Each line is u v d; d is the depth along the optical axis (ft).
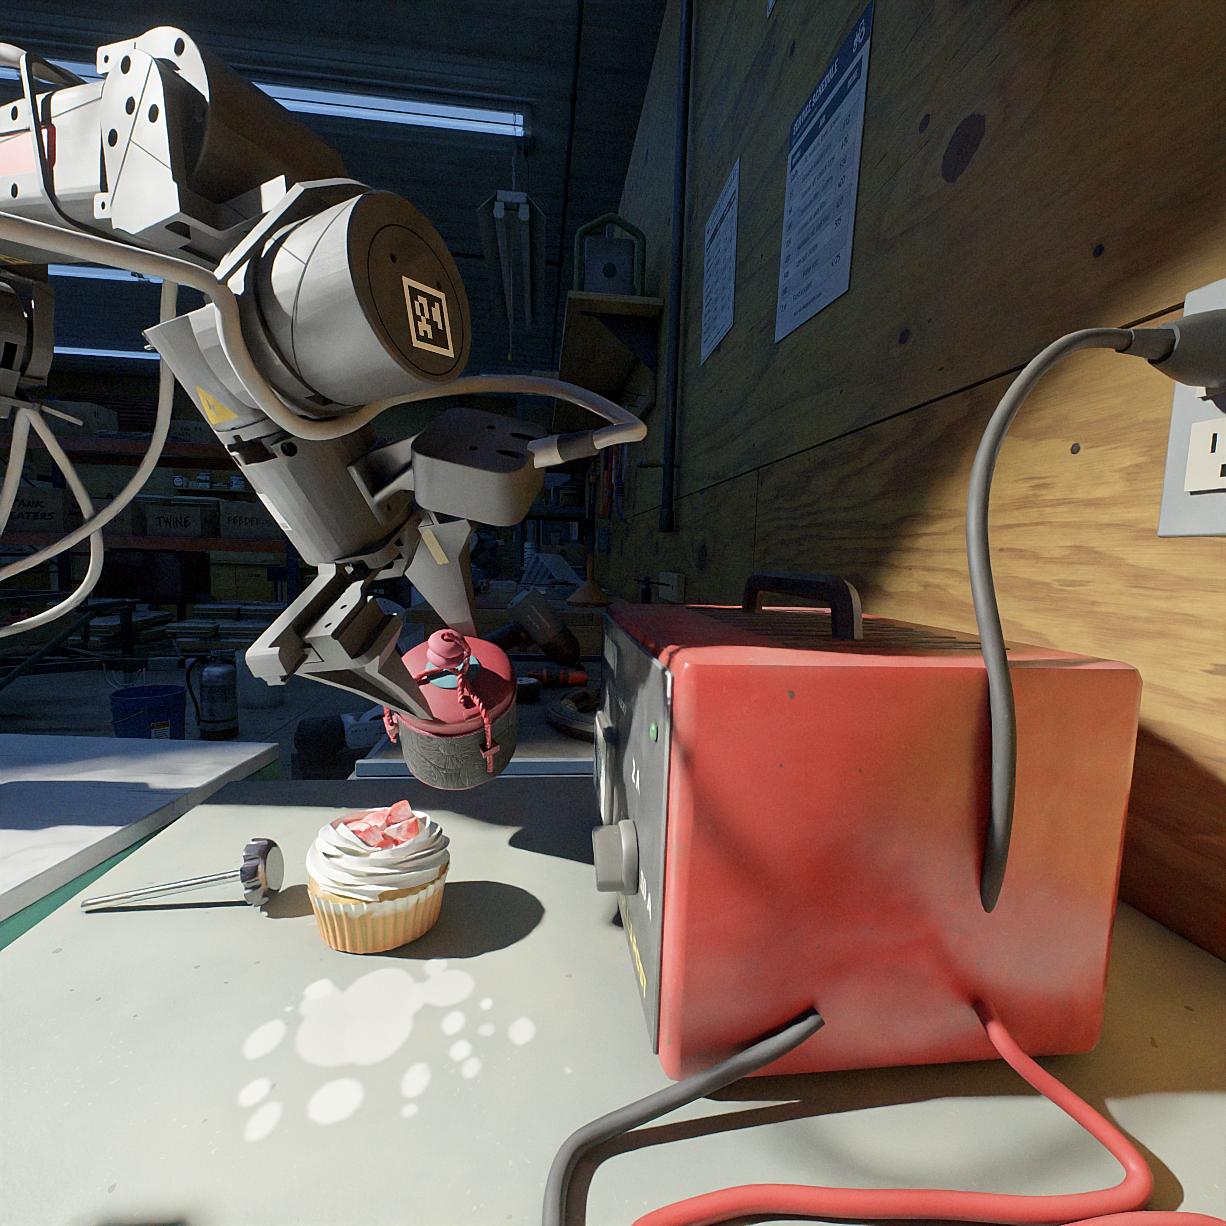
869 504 2.089
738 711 0.657
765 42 3.166
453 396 31.104
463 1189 0.594
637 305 5.671
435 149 12.100
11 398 1.232
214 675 11.252
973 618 1.582
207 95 0.704
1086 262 1.271
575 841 1.320
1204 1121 0.693
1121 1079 0.747
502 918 1.035
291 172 0.803
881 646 0.783
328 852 0.936
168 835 1.289
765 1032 0.700
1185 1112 0.704
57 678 16.056
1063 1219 0.571
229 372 0.745
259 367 0.728
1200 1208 0.598
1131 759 0.723
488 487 0.805
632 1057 0.757
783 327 2.839
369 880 0.913
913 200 1.871
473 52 9.707
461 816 1.426
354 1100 0.685
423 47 9.625
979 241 1.585
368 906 0.905
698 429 4.356
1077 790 0.715
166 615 21.010
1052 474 1.347
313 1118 0.663
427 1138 0.644
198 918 1.008
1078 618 1.275
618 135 11.497
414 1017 0.810
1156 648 1.114
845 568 2.243
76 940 0.943
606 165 12.446
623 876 0.832
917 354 1.837
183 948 0.933
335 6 8.981
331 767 8.607
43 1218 0.557
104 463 20.418
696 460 4.395
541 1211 0.576
